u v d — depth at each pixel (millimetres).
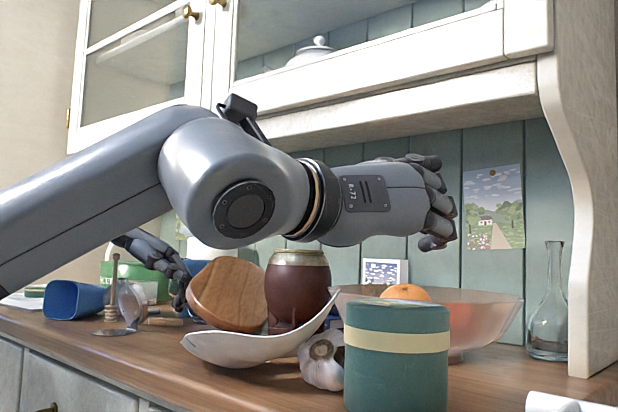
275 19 998
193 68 910
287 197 344
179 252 1339
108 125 1113
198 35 909
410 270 867
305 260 715
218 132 336
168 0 1394
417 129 841
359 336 407
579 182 586
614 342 639
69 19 1322
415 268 861
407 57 607
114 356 591
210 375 512
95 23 1293
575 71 551
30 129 1245
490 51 537
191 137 337
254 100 790
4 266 342
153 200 375
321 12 962
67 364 719
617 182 677
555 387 511
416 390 392
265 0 923
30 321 799
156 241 822
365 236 406
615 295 650
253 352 477
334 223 386
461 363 609
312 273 713
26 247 344
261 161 323
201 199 313
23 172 1230
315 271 716
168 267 793
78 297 825
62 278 1290
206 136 333
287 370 543
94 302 872
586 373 552
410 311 397
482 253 786
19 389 827
